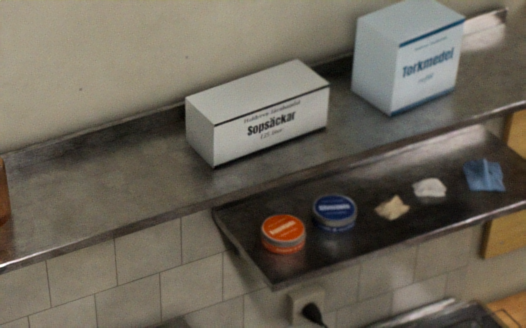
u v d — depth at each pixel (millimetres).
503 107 2096
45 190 2030
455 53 2096
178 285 2439
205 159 2051
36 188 2037
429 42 2046
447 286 2769
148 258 2361
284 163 2026
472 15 2307
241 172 2017
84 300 2364
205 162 2050
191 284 2451
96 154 2101
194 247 2390
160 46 2077
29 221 1966
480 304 2571
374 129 2080
